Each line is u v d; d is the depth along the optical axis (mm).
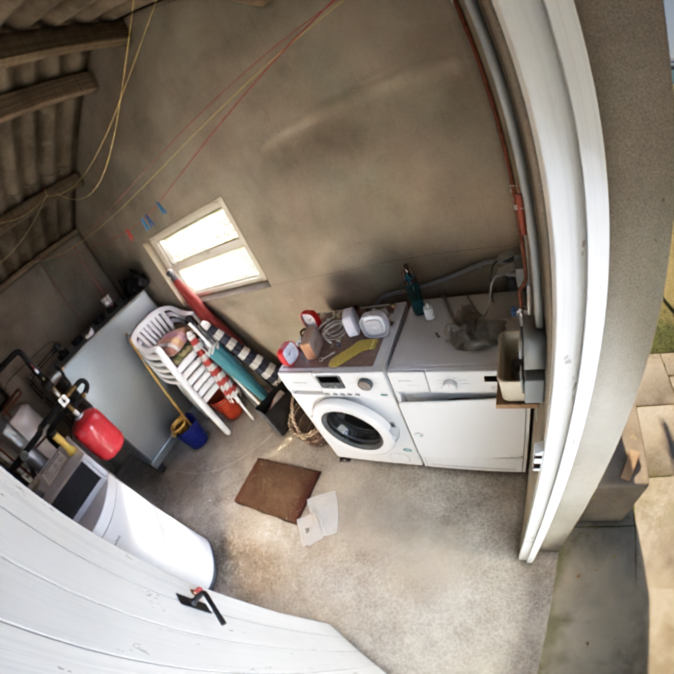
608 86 213
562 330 397
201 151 1605
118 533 1194
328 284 1946
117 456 2964
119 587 441
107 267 2903
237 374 2548
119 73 1346
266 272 2076
